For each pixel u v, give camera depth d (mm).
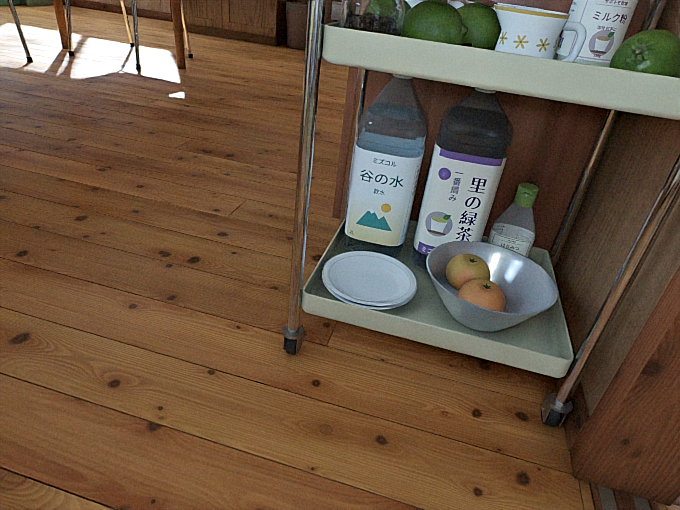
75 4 3814
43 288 779
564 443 624
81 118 1519
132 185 1143
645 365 477
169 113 1665
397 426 618
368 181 719
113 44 2637
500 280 712
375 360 719
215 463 546
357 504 522
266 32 3143
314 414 620
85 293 780
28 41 2459
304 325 770
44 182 1107
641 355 488
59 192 1072
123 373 645
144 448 552
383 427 614
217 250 935
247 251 944
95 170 1193
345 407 636
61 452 537
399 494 538
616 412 515
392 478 554
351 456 573
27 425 562
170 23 3591
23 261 836
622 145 695
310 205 1154
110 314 743
